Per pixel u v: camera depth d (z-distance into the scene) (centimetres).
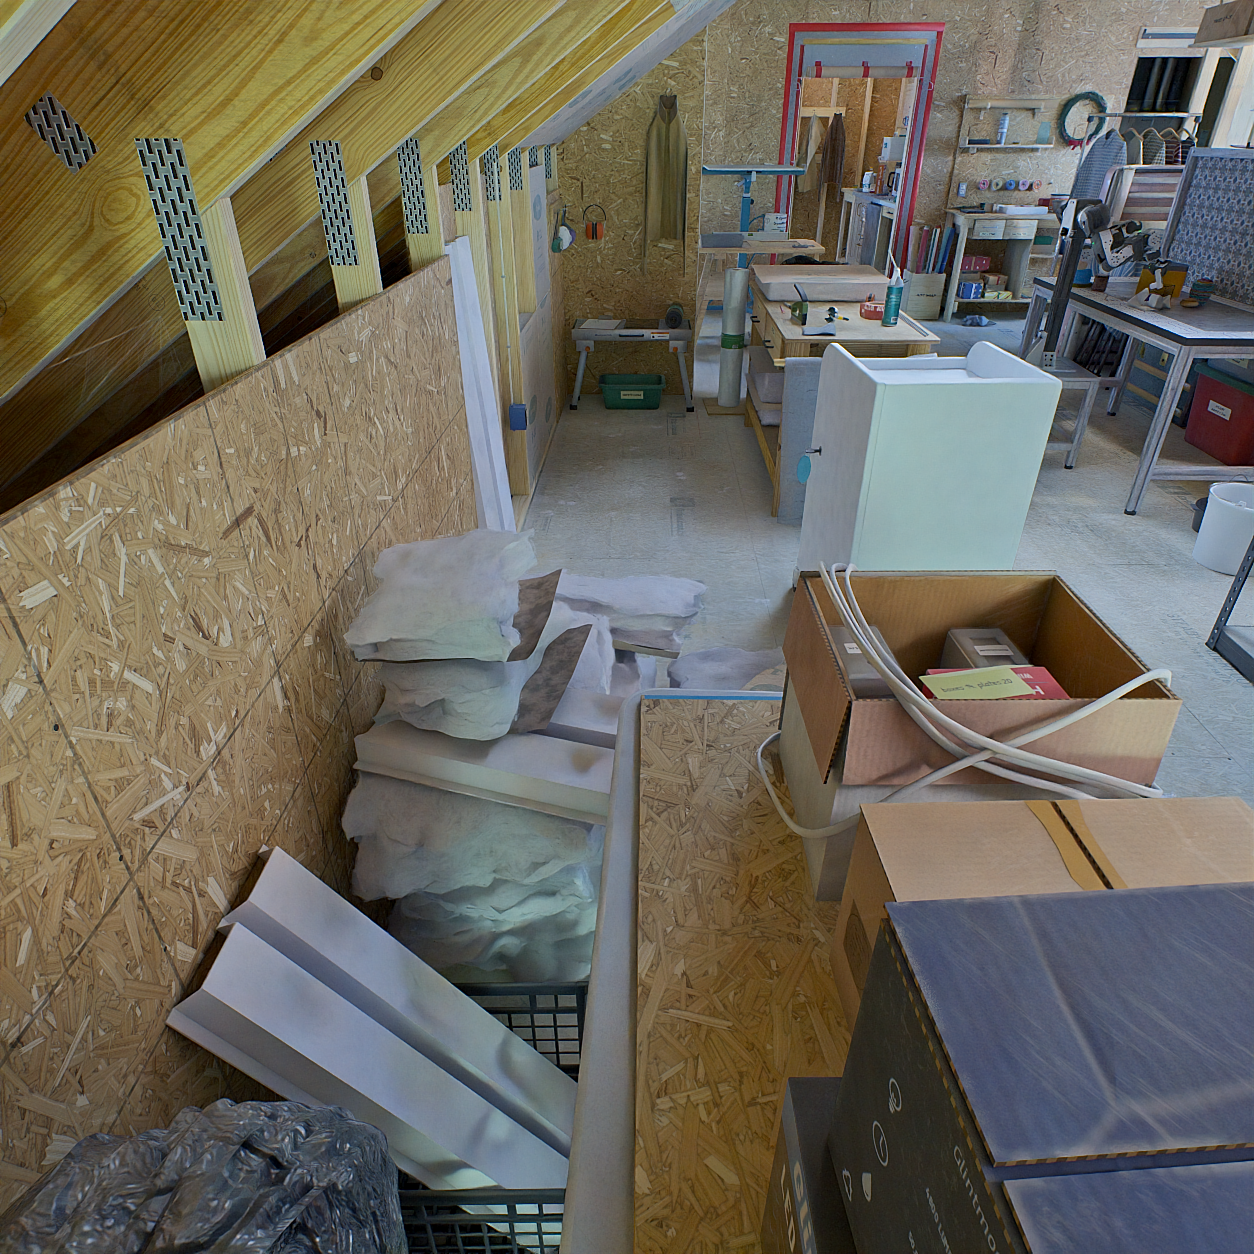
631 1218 68.2
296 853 131.5
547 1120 134.4
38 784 75.5
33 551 74.5
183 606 98.6
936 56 693.7
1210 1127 30.7
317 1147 69.2
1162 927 38.4
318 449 138.0
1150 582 321.1
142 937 91.4
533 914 146.2
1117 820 74.1
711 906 94.2
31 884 74.8
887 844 71.6
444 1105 118.1
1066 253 393.9
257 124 102.5
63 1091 79.3
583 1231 67.4
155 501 92.7
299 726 132.0
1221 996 35.4
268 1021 101.5
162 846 95.0
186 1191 59.8
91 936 83.0
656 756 116.8
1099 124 710.0
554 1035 146.4
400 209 270.9
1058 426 445.0
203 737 103.4
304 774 134.1
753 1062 78.5
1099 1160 30.1
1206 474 366.5
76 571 80.1
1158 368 505.5
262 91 100.7
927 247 771.3
